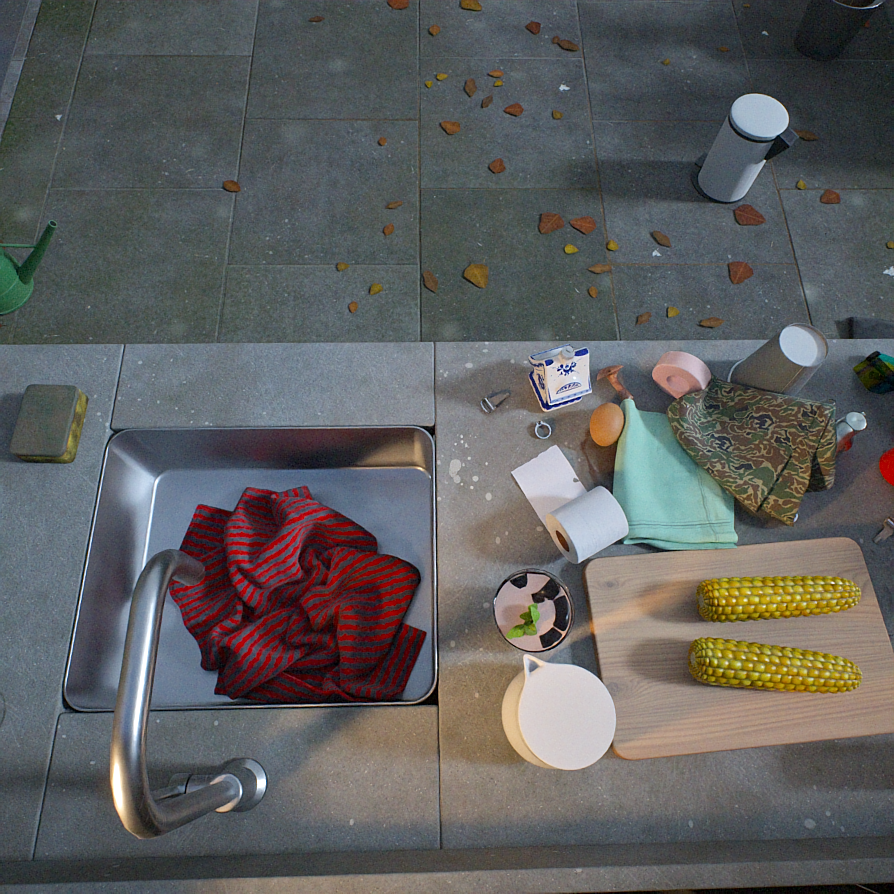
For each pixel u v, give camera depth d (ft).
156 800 1.942
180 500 3.144
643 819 2.281
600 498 2.476
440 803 2.289
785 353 2.557
